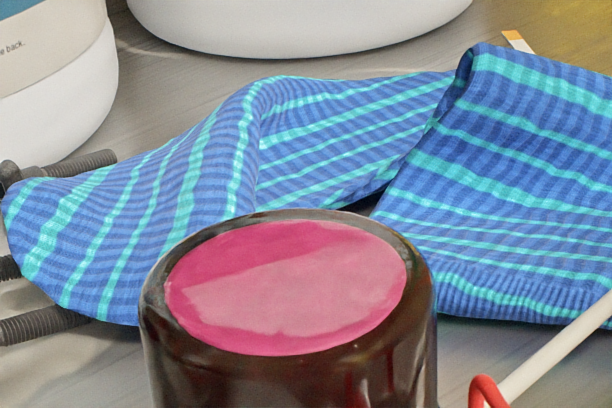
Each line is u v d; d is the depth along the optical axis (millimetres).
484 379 234
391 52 489
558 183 373
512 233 358
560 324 335
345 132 426
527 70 354
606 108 360
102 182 401
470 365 326
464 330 338
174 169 386
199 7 483
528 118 358
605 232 352
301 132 429
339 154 414
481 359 327
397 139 418
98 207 380
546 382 316
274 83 424
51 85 419
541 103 356
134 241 363
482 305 331
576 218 363
